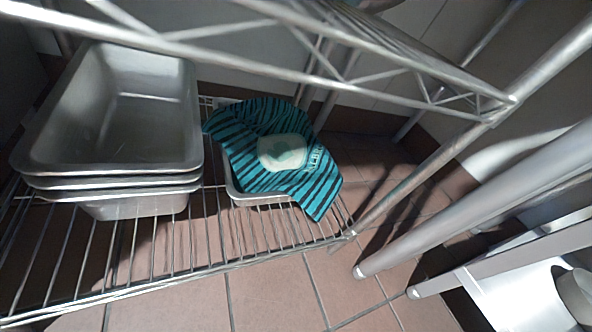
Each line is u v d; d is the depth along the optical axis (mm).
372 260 500
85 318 340
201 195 560
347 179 842
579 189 702
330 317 477
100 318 346
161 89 460
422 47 281
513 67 835
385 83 934
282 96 802
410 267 660
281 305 457
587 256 691
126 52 396
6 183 423
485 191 308
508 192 287
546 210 767
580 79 695
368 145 1112
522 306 446
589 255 688
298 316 455
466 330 585
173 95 477
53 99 260
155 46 87
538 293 495
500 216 821
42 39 470
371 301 539
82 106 310
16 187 308
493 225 848
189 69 421
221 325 397
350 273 569
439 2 726
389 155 1117
